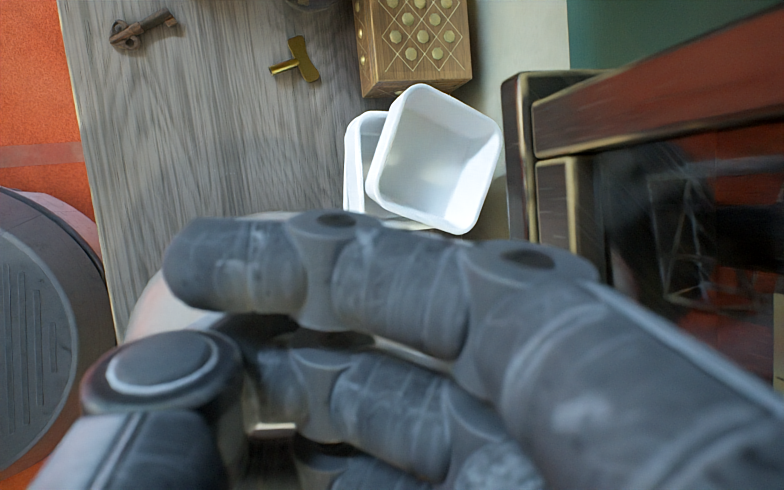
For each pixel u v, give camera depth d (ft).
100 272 2.845
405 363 0.313
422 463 0.279
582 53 0.891
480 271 0.230
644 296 0.607
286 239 0.287
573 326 0.180
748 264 0.590
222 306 0.289
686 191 0.610
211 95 1.250
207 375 0.271
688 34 0.673
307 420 0.329
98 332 2.733
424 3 1.195
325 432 0.328
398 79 1.201
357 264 0.269
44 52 3.228
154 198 1.231
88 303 2.681
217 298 0.282
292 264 0.282
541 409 0.169
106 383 0.258
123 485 0.193
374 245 0.274
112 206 1.203
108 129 1.185
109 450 0.209
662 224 0.604
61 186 3.330
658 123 0.355
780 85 0.268
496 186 1.372
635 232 0.593
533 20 1.093
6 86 3.181
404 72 1.203
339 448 0.363
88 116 1.169
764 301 0.576
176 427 0.232
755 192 0.570
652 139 0.372
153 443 0.218
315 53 1.321
